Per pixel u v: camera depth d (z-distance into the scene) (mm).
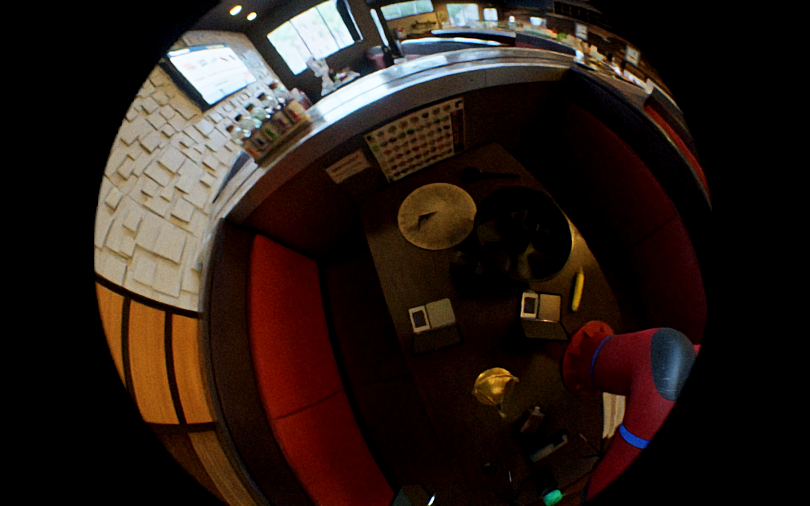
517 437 231
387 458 466
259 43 1009
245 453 120
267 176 402
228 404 187
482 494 152
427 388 359
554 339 259
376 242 556
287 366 413
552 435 188
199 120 486
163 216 320
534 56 318
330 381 538
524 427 224
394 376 633
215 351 241
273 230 602
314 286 752
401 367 639
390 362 658
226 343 285
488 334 368
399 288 478
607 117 242
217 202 608
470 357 361
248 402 243
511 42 1093
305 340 545
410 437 499
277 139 440
